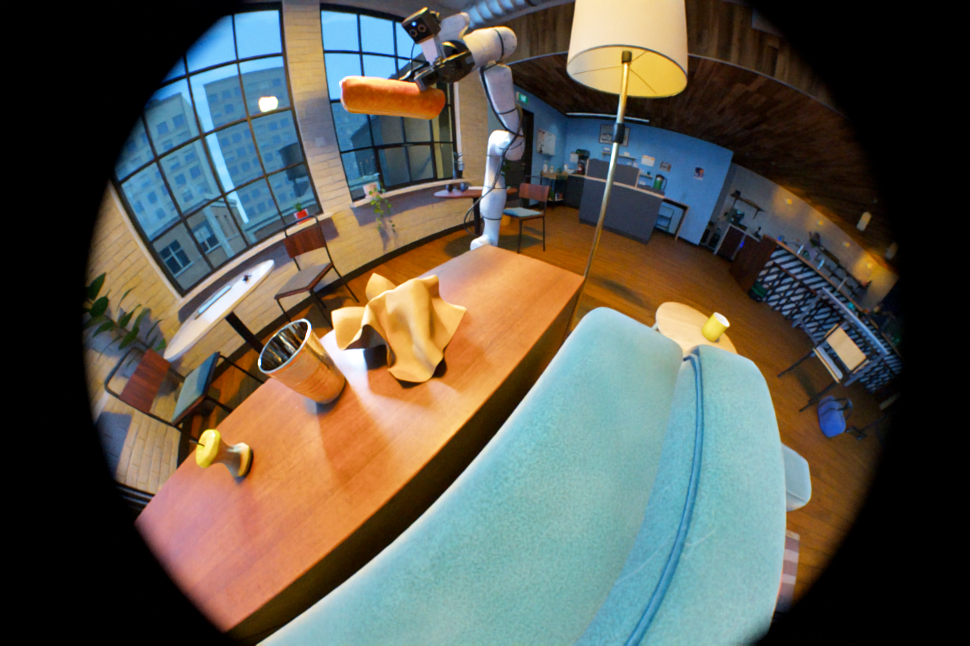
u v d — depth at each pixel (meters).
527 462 0.103
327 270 1.095
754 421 0.058
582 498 0.084
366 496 0.120
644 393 0.130
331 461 0.137
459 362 0.237
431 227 2.381
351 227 1.568
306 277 1.001
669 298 1.557
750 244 1.729
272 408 0.164
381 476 0.137
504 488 0.092
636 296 1.557
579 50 0.198
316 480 0.119
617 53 0.238
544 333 0.276
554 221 3.253
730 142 1.249
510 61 1.214
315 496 0.107
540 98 2.319
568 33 0.693
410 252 2.250
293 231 1.011
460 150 2.039
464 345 0.256
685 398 0.111
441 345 0.242
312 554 0.065
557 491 0.089
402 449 0.159
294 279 1.004
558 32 0.722
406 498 0.157
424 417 0.185
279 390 0.185
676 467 0.077
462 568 0.057
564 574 0.052
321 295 1.596
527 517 0.079
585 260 2.044
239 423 0.133
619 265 2.008
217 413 0.586
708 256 2.897
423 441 0.166
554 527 0.073
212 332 0.714
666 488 0.071
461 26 0.096
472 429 0.220
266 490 0.091
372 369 0.225
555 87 1.799
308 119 0.691
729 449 0.056
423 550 0.065
